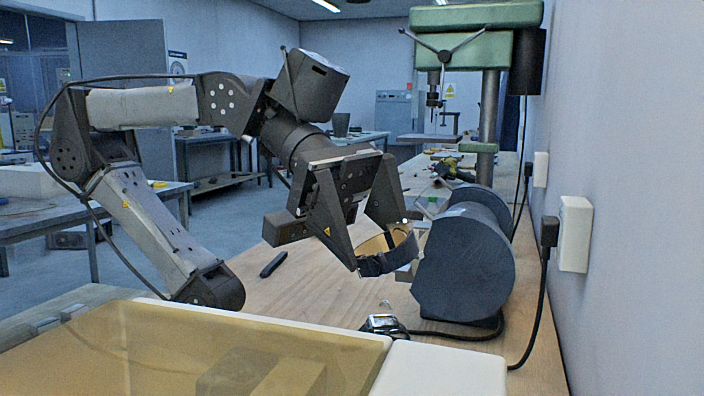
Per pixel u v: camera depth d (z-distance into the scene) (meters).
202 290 0.609
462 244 0.742
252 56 7.847
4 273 3.514
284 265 1.149
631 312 0.406
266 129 0.544
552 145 1.167
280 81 0.519
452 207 0.968
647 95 0.407
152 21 4.463
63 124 0.616
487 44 1.492
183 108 0.567
